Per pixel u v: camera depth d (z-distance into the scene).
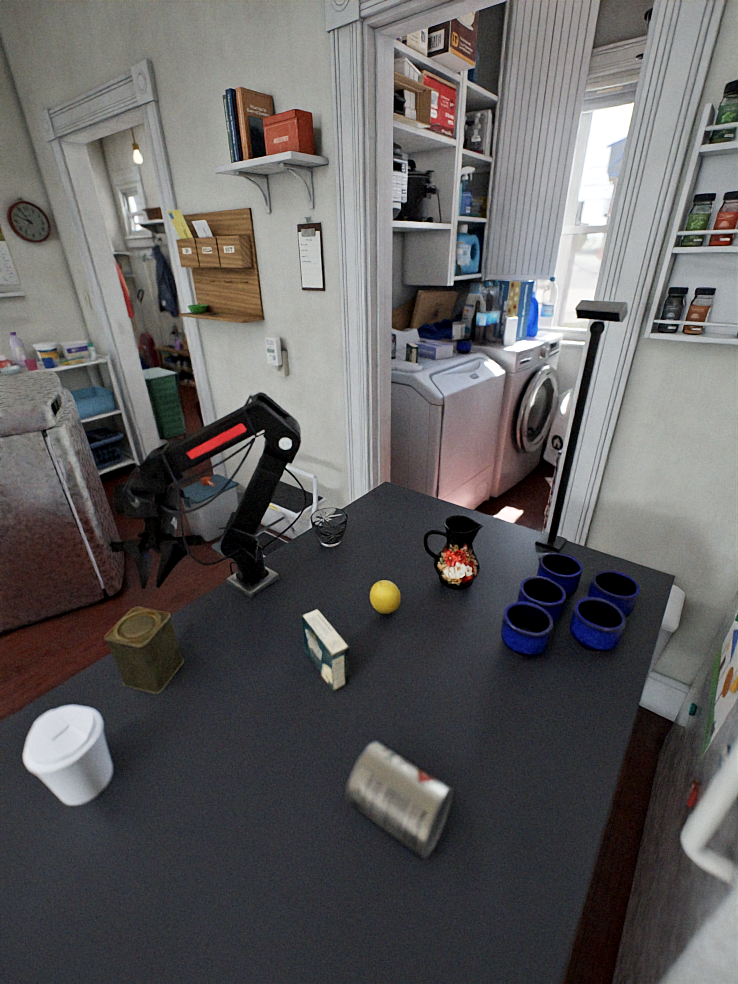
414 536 1.178
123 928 0.502
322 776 0.643
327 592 0.991
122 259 5.802
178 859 0.558
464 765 0.652
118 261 5.772
